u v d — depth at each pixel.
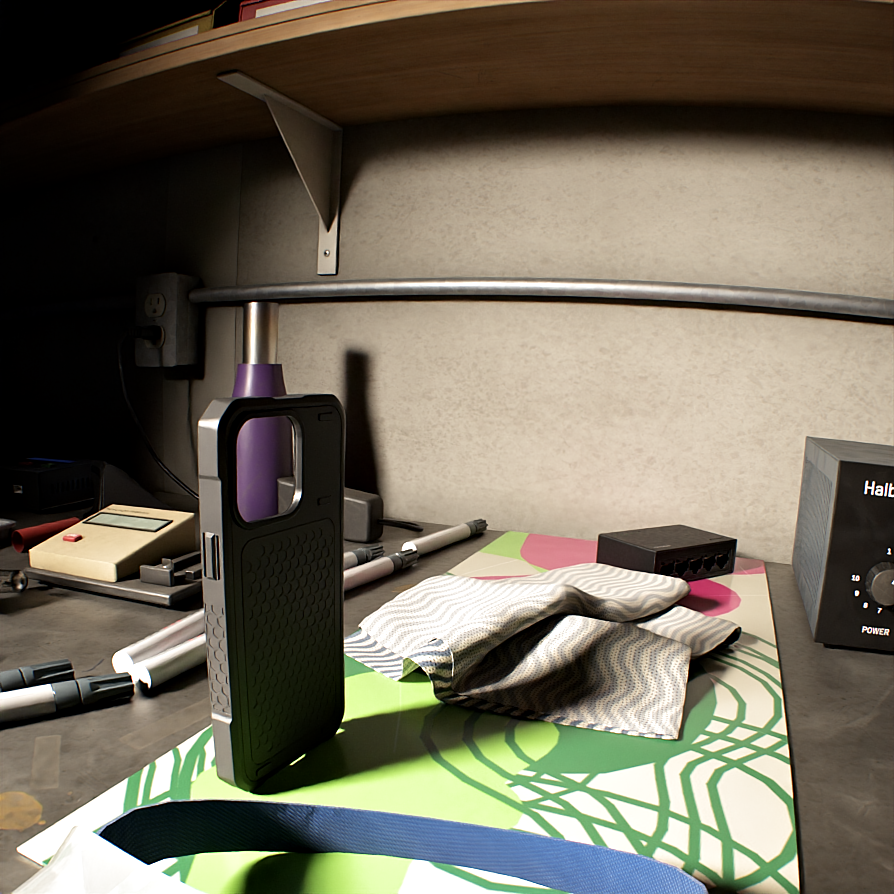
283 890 0.222
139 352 0.878
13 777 0.270
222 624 0.257
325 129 0.762
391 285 0.766
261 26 0.536
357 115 0.735
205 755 0.303
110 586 0.494
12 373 1.042
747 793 0.285
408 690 0.382
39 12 0.910
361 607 0.518
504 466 0.787
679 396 0.709
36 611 0.468
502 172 0.727
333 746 0.320
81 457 1.011
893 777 0.293
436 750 0.321
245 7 0.564
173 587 0.495
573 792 0.289
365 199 0.786
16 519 0.745
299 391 0.859
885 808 0.269
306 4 0.544
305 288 0.803
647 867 0.200
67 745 0.302
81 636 0.431
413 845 0.242
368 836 0.243
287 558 0.282
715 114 0.639
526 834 0.230
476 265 0.757
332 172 0.788
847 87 0.529
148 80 0.597
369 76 0.620
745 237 0.656
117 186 0.906
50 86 0.629
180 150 0.840
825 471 0.483
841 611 0.441
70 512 0.792
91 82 0.609
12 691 0.316
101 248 0.934
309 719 0.308
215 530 0.250
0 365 1.050
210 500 0.248
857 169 0.602
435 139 0.744
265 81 0.625
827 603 0.443
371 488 0.848
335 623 0.317
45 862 0.219
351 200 0.792
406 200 0.769
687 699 0.377
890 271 0.611
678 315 0.694
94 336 0.963
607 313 0.719
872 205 0.604
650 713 0.355
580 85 0.622
